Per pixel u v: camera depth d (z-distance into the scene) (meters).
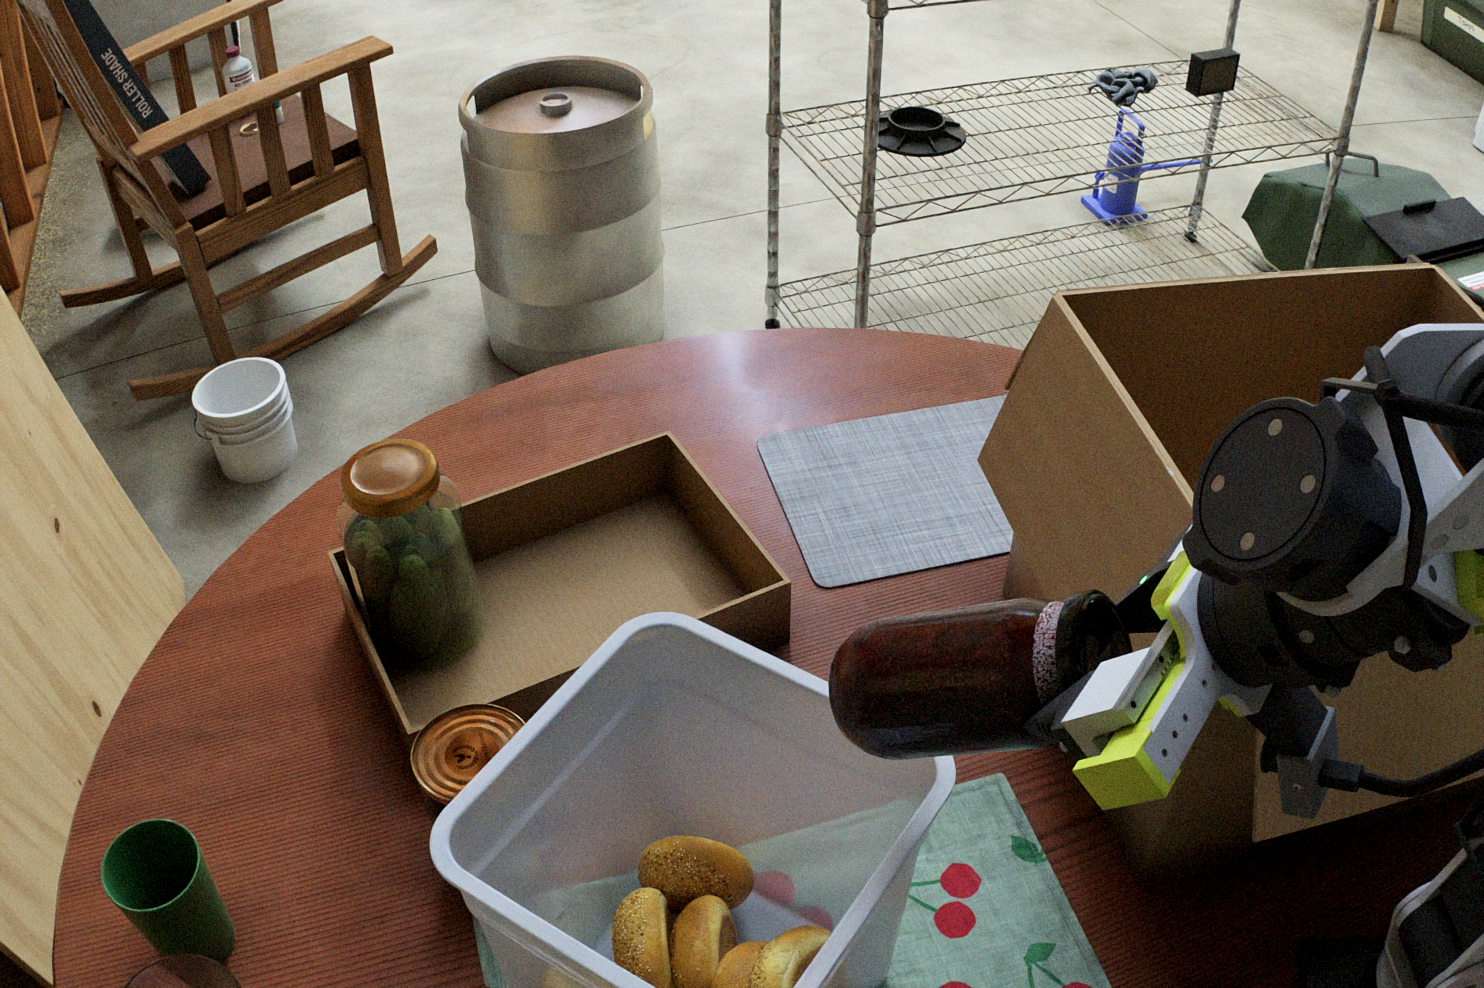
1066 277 3.136
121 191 2.796
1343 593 0.420
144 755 0.968
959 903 0.896
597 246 2.582
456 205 3.354
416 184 3.442
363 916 0.878
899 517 1.173
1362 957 0.842
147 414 2.726
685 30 4.212
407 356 2.870
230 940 0.847
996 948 0.870
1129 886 0.907
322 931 0.867
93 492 2.003
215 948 0.828
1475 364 0.422
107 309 3.036
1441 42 4.435
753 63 4.011
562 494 1.126
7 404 1.718
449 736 0.841
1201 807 0.845
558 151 2.414
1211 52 2.698
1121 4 4.537
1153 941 0.874
